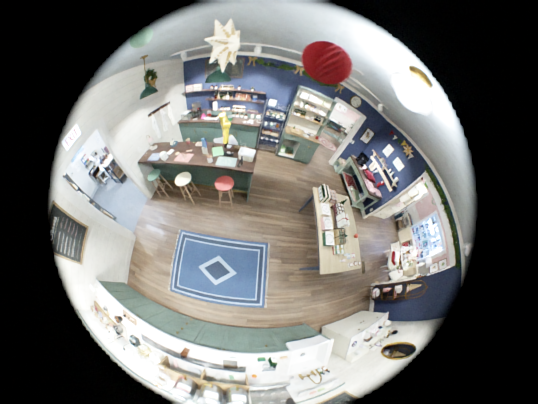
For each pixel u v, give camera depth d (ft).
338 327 3.850
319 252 4.805
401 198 6.501
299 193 9.383
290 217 8.205
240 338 3.148
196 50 2.071
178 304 4.239
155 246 5.425
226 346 2.356
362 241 8.406
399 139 4.792
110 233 2.923
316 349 2.532
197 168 6.614
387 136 6.132
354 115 17.899
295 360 2.209
